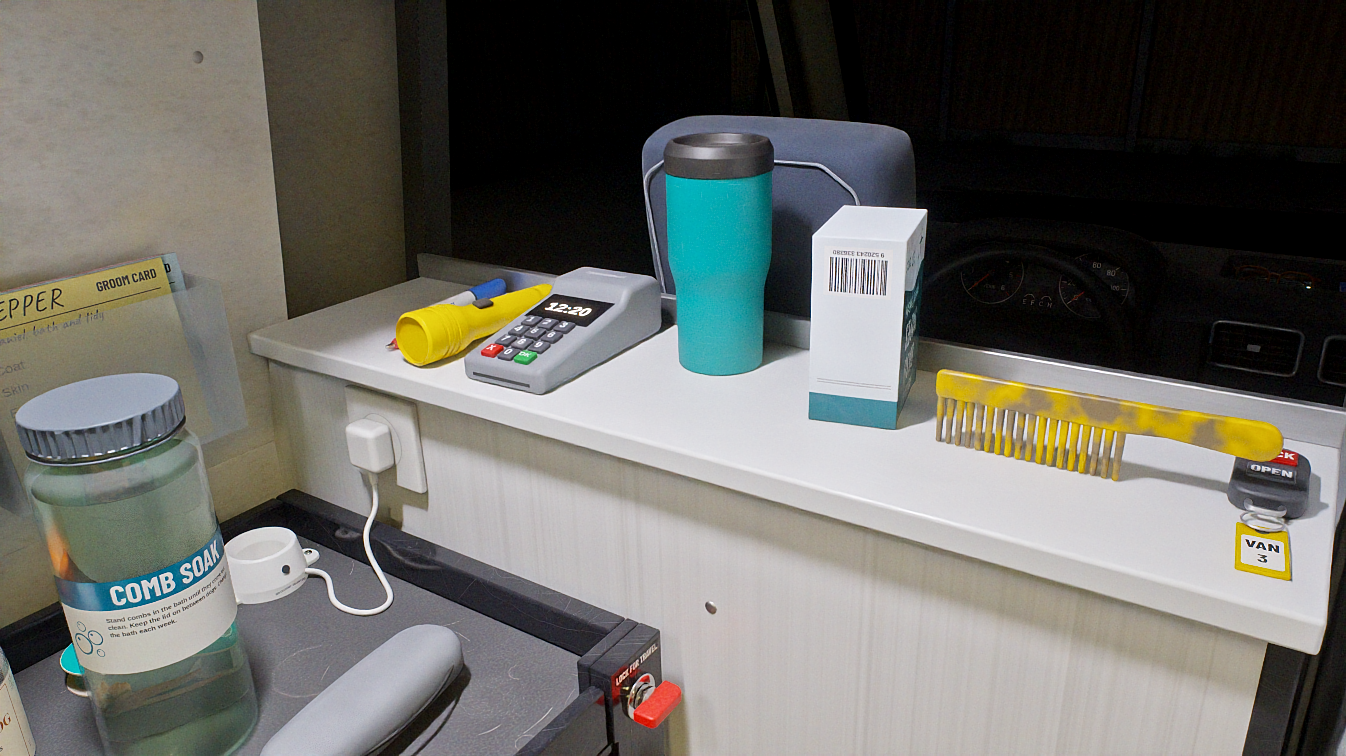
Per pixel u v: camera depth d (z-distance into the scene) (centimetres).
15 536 77.3
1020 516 54.6
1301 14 1026.7
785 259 83.8
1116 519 54.0
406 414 80.9
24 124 69.1
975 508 55.6
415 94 101.4
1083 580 51.0
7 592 77.7
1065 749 57.0
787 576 64.7
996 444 61.4
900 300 62.3
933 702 61.3
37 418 54.8
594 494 72.6
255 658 73.7
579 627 71.9
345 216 101.7
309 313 93.9
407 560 81.8
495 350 75.0
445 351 79.4
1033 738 58.0
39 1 67.6
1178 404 65.6
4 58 66.9
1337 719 52.1
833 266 63.1
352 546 85.9
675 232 72.7
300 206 96.8
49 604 80.6
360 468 83.1
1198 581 48.3
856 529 60.4
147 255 79.5
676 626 72.2
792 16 168.6
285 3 89.0
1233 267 173.1
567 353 74.6
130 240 77.9
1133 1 1108.4
